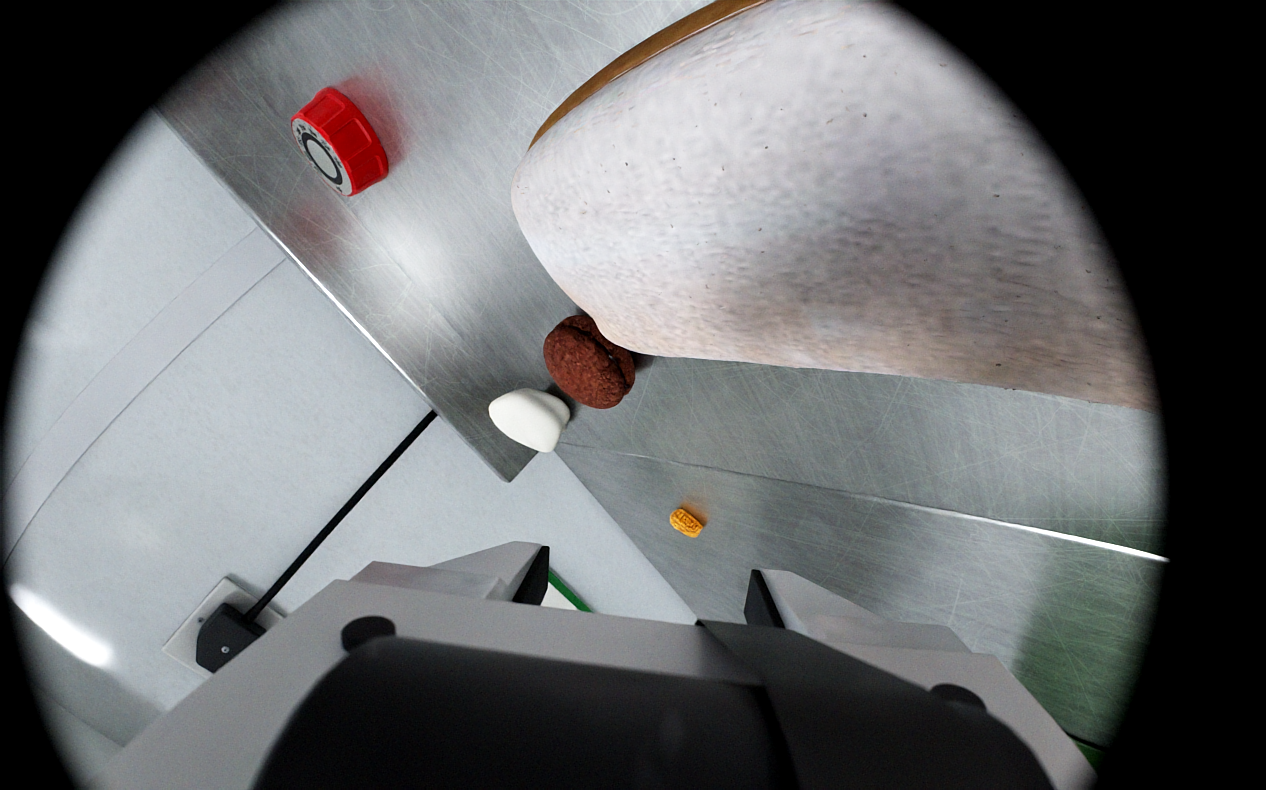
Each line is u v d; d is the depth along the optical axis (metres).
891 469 0.210
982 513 0.191
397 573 0.085
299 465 0.445
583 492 0.608
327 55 0.232
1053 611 0.216
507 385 0.462
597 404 0.284
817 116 0.078
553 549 0.601
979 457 0.172
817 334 0.120
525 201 0.156
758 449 0.269
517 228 0.257
